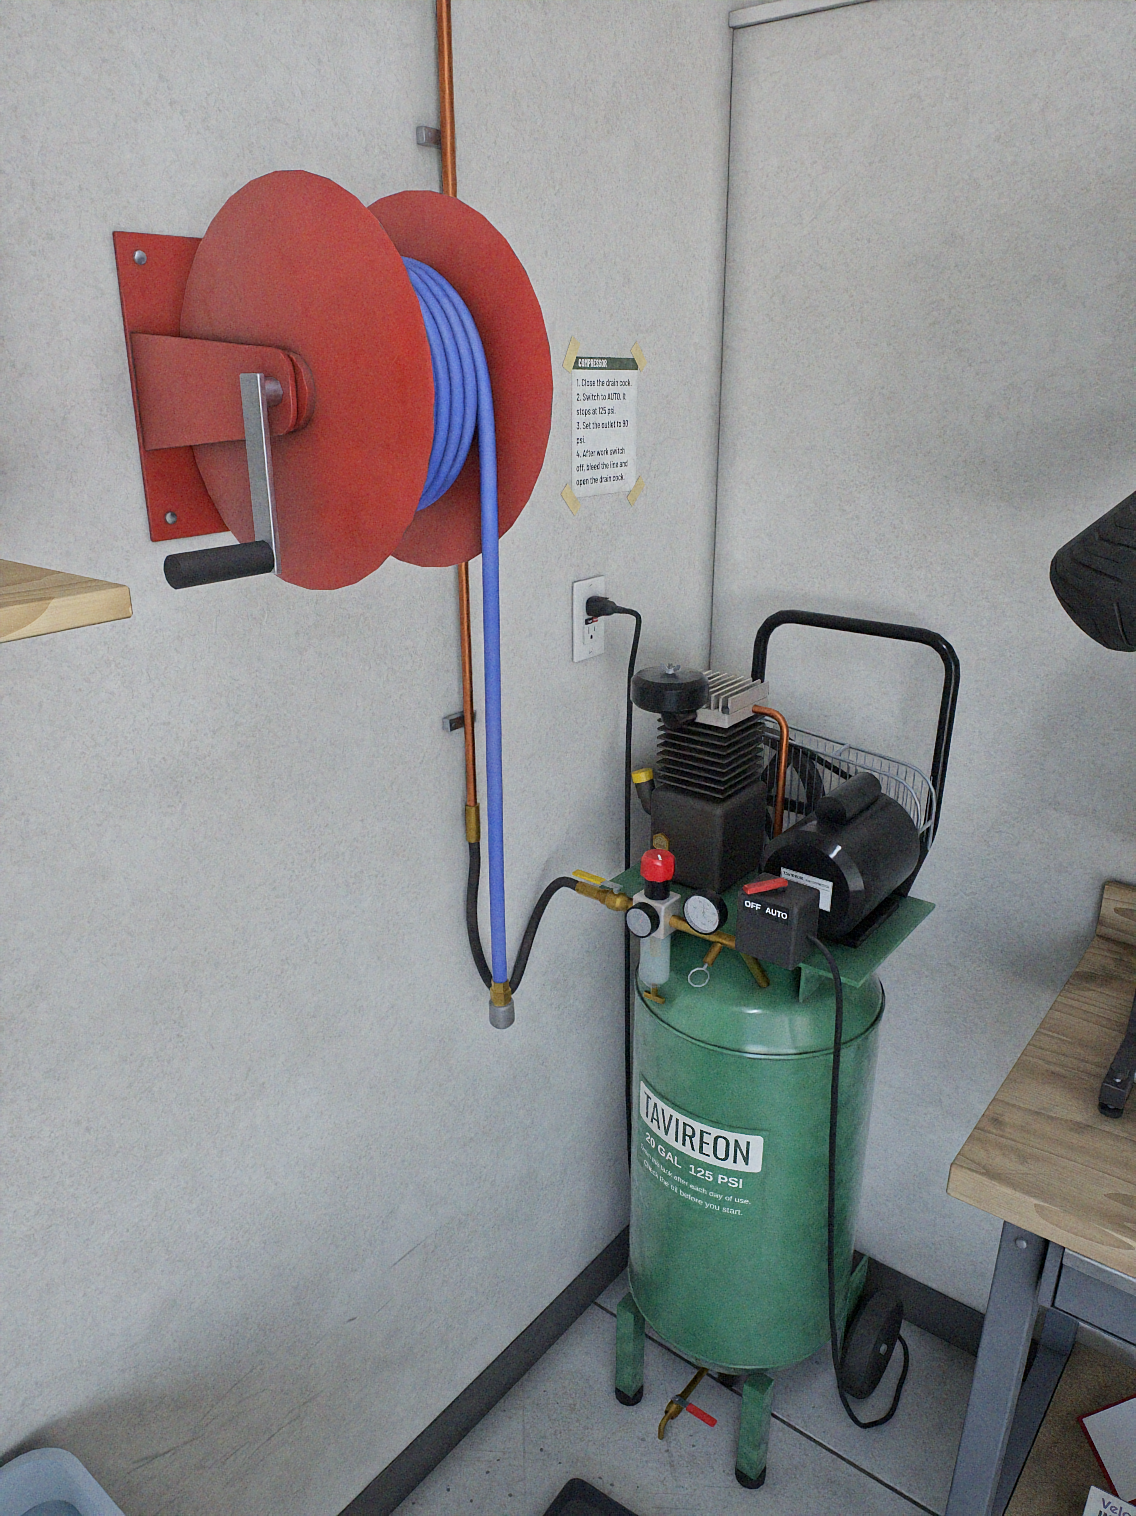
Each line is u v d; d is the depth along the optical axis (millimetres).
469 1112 1523
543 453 831
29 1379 1032
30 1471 1013
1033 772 1494
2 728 884
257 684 1080
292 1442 1367
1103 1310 1018
